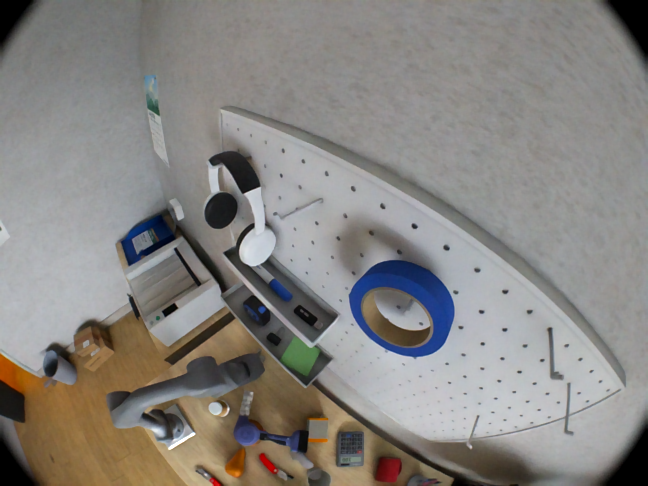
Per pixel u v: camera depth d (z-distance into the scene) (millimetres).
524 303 150
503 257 153
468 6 84
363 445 599
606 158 64
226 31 253
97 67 470
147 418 329
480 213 175
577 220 105
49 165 503
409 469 528
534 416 164
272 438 542
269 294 399
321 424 610
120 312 1316
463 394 255
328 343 468
